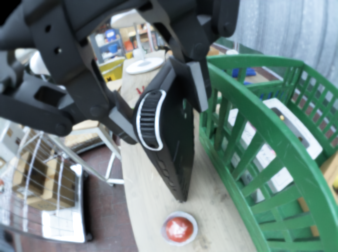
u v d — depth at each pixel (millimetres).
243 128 124
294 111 275
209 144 226
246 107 101
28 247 514
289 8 156
